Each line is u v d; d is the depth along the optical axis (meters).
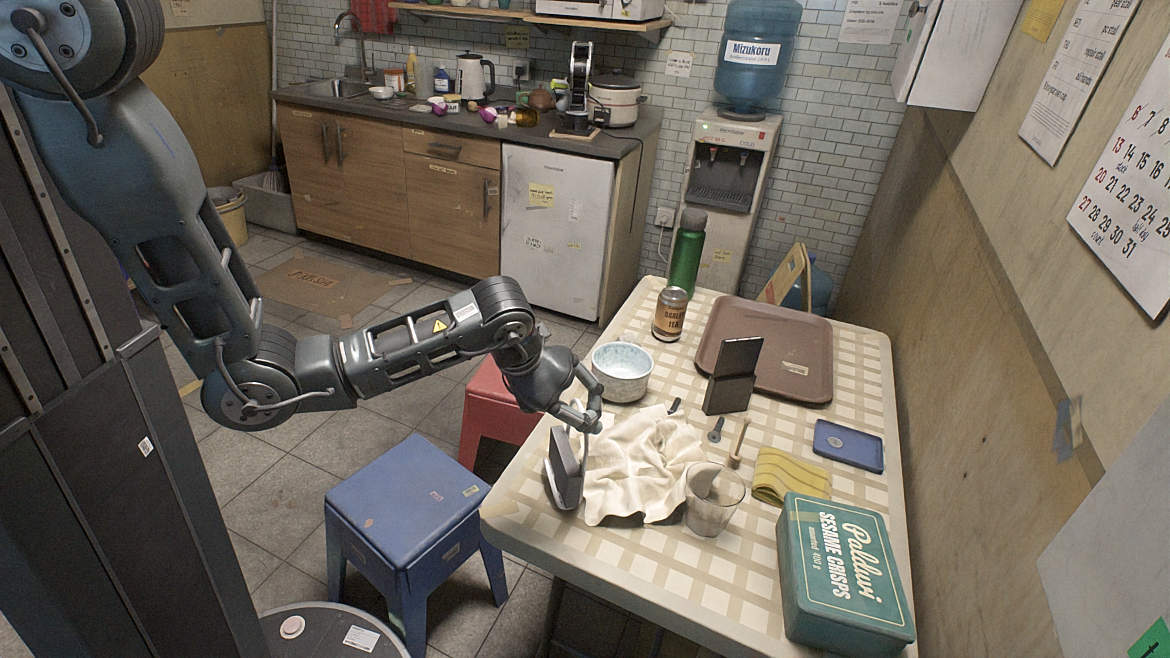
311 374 0.573
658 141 2.700
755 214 2.397
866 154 2.342
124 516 0.702
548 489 0.919
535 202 2.488
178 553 0.804
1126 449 0.291
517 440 1.626
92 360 0.634
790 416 1.092
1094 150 0.671
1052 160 0.766
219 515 0.882
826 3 2.180
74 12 0.363
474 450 1.693
